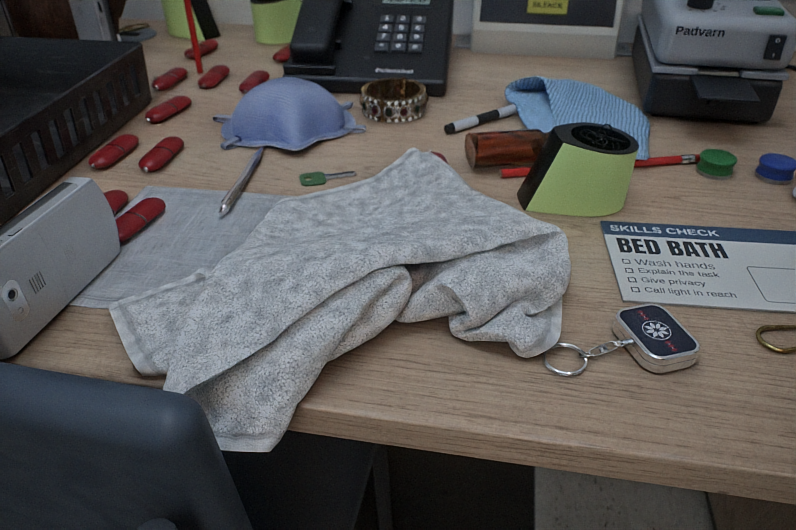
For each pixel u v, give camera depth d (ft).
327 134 2.050
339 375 1.194
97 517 1.076
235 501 1.052
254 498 2.021
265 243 1.444
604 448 1.060
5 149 1.599
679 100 2.108
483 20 2.703
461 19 2.990
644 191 1.763
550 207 1.655
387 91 2.303
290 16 2.839
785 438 1.071
